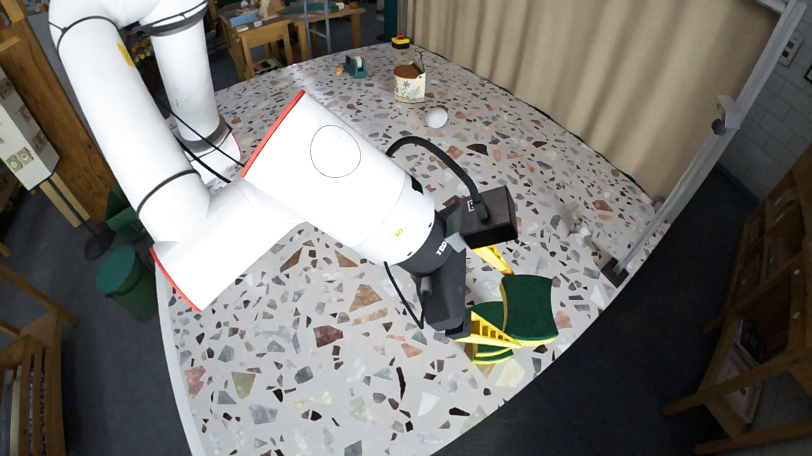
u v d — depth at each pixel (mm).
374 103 1050
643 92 682
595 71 795
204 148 522
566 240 686
